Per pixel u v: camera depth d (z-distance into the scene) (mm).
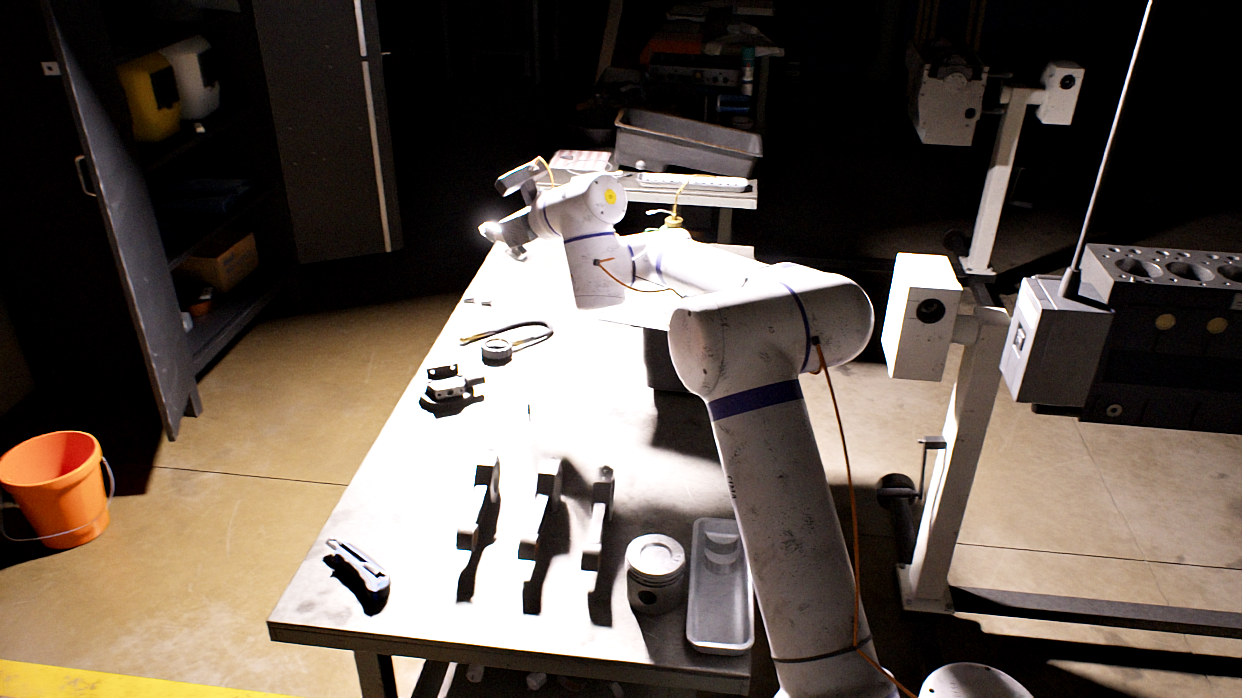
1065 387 1572
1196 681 2331
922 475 2212
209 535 2725
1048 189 5465
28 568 2589
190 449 3087
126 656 2330
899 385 3532
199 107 3358
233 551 2669
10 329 3239
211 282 3641
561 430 1815
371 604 1407
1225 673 2355
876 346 3789
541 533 1554
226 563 2626
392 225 3983
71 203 2858
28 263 2995
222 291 3655
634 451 1760
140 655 2334
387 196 3911
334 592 1427
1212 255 1960
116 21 3218
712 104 3884
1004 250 4669
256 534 2734
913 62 3752
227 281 3665
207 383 3441
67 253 2956
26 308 3090
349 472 2999
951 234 4617
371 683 1575
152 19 3197
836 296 1224
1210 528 2845
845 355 1243
